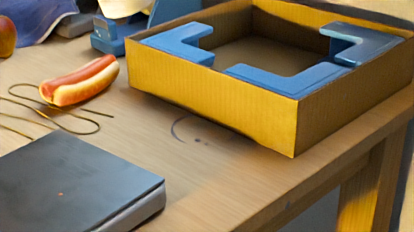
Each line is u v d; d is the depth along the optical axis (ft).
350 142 2.170
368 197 2.791
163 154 2.144
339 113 2.201
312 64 2.761
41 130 2.331
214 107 2.284
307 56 2.846
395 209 3.113
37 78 2.766
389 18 2.722
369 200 2.793
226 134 2.253
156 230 1.772
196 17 2.801
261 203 1.869
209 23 2.879
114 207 1.703
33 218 1.672
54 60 2.948
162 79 2.456
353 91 2.218
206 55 2.392
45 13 3.129
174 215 1.832
